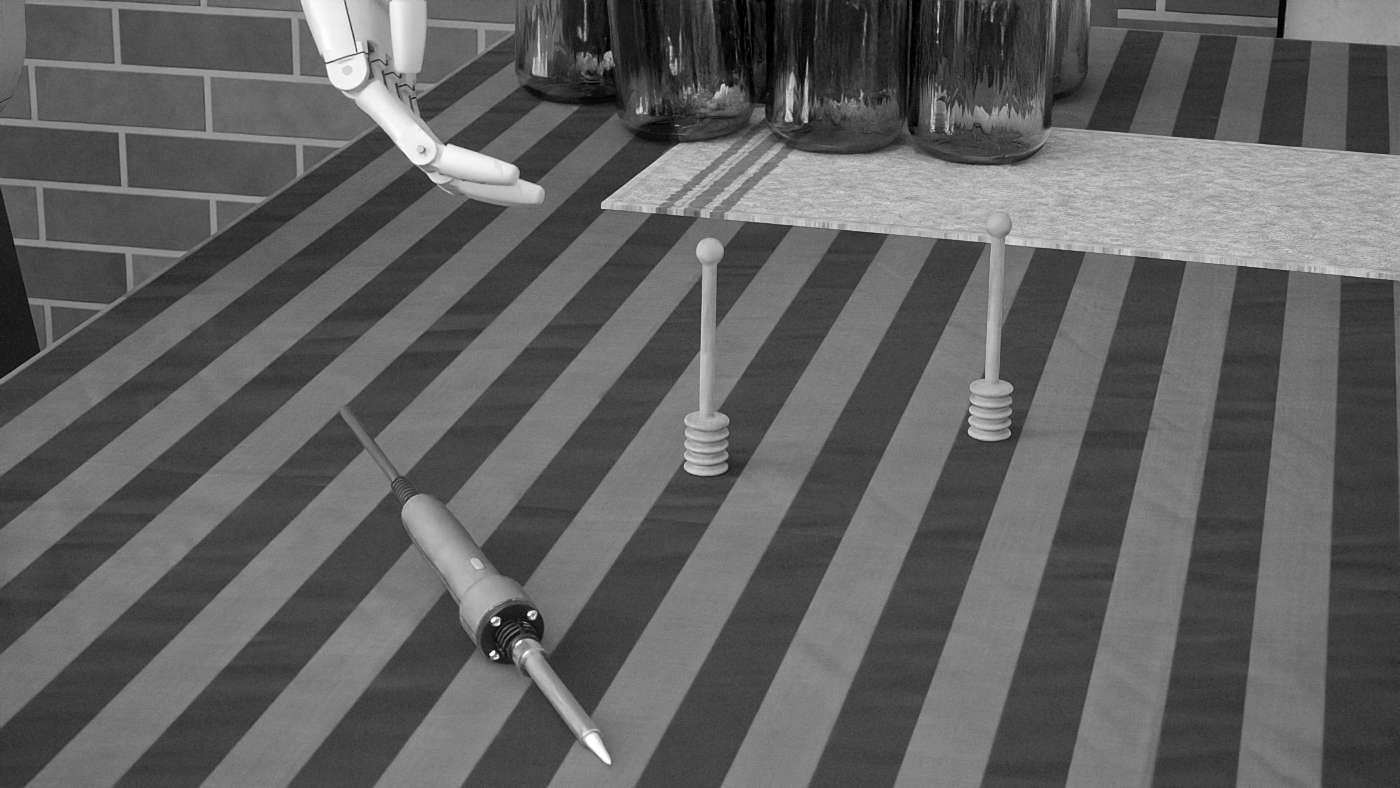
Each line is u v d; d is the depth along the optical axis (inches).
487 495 48.09
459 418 51.84
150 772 37.95
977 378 54.43
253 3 124.26
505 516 47.17
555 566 45.11
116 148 128.14
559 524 46.85
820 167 69.47
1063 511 47.71
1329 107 77.29
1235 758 38.78
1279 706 40.40
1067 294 59.88
